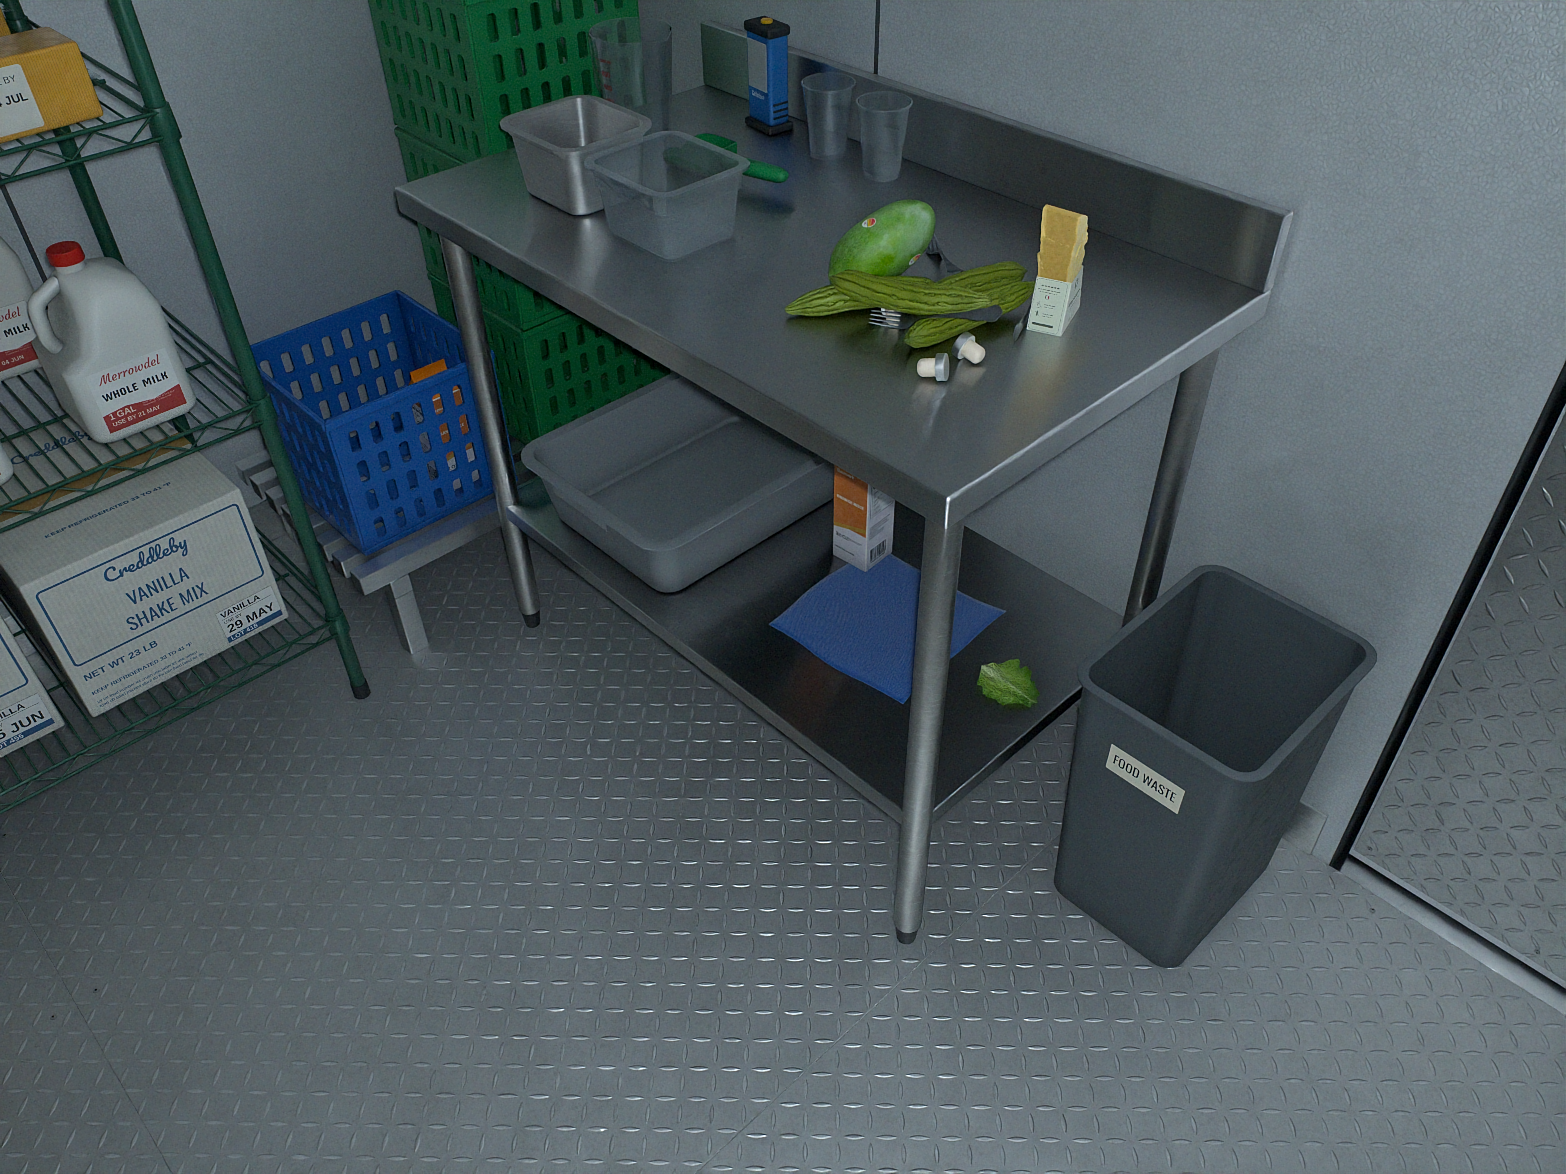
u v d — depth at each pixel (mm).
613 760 2077
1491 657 1569
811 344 1412
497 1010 1731
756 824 1972
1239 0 1379
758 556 2017
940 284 1441
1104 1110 1614
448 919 1845
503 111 2207
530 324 2183
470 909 1858
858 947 1801
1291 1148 1574
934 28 1702
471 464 2219
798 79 1895
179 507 1853
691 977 1767
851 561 1991
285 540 2535
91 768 2076
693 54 2093
